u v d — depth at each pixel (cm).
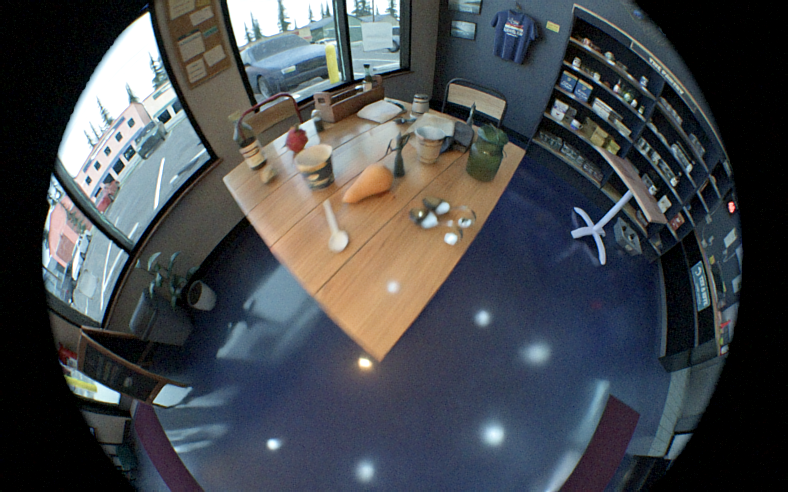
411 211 40.9
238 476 43.9
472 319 101.2
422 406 80.1
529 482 44.4
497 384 82.7
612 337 83.0
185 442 43.7
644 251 114.2
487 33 111.4
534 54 101.2
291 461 59.8
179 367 75.8
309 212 42.2
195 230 93.6
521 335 94.7
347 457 65.0
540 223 133.3
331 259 36.3
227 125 77.3
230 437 59.8
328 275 34.8
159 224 63.2
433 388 84.5
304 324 100.6
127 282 48.3
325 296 32.9
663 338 60.0
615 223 138.1
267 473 51.6
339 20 76.3
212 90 54.1
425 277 34.4
